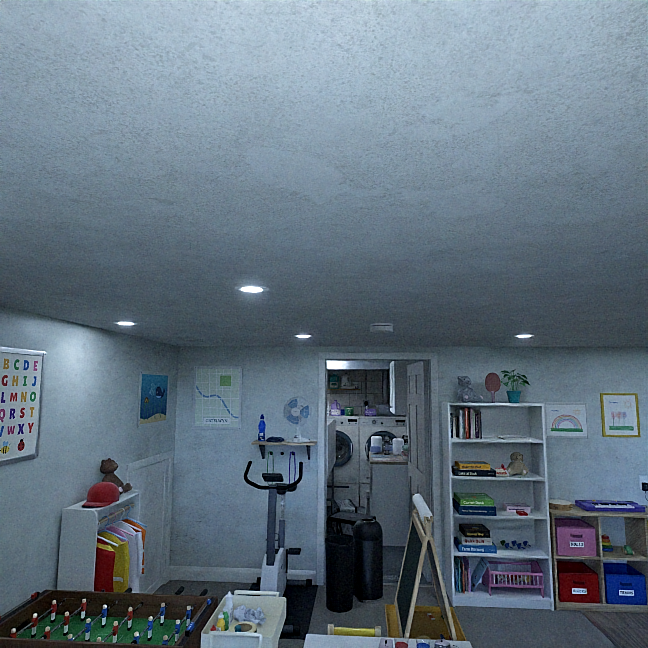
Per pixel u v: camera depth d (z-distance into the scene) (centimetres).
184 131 73.4
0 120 70.7
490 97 64.3
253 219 111.8
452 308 234.1
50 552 271.4
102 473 326.4
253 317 269.0
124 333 355.0
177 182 91.8
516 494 422.8
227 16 50.6
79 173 88.2
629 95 63.7
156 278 173.5
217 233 122.1
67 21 51.4
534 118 69.2
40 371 262.4
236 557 436.9
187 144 77.4
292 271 161.6
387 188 93.9
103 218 111.8
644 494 418.3
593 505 395.4
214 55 56.5
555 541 387.8
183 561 439.9
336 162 83.2
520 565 412.5
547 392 434.8
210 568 436.6
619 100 64.8
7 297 213.0
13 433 241.8
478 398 417.4
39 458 262.3
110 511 331.4
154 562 410.3
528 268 155.4
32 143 77.4
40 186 94.1
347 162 83.2
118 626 224.6
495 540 419.4
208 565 437.8
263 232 121.1
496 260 146.0
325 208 104.6
